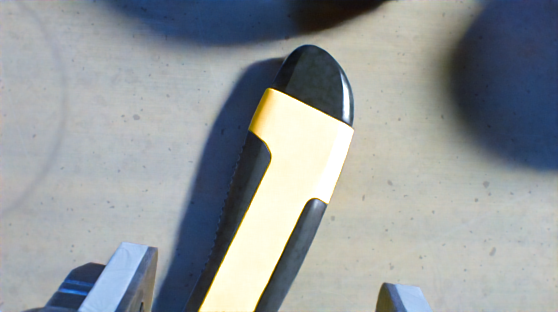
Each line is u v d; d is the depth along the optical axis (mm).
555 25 231
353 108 213
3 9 218
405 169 223
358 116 223
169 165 217
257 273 205
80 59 218
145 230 215
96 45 219
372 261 219
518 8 231
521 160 226
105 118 217
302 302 216
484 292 221
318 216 209
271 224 206
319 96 210
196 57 221
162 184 216
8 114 215
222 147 219
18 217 212
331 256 218
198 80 220
